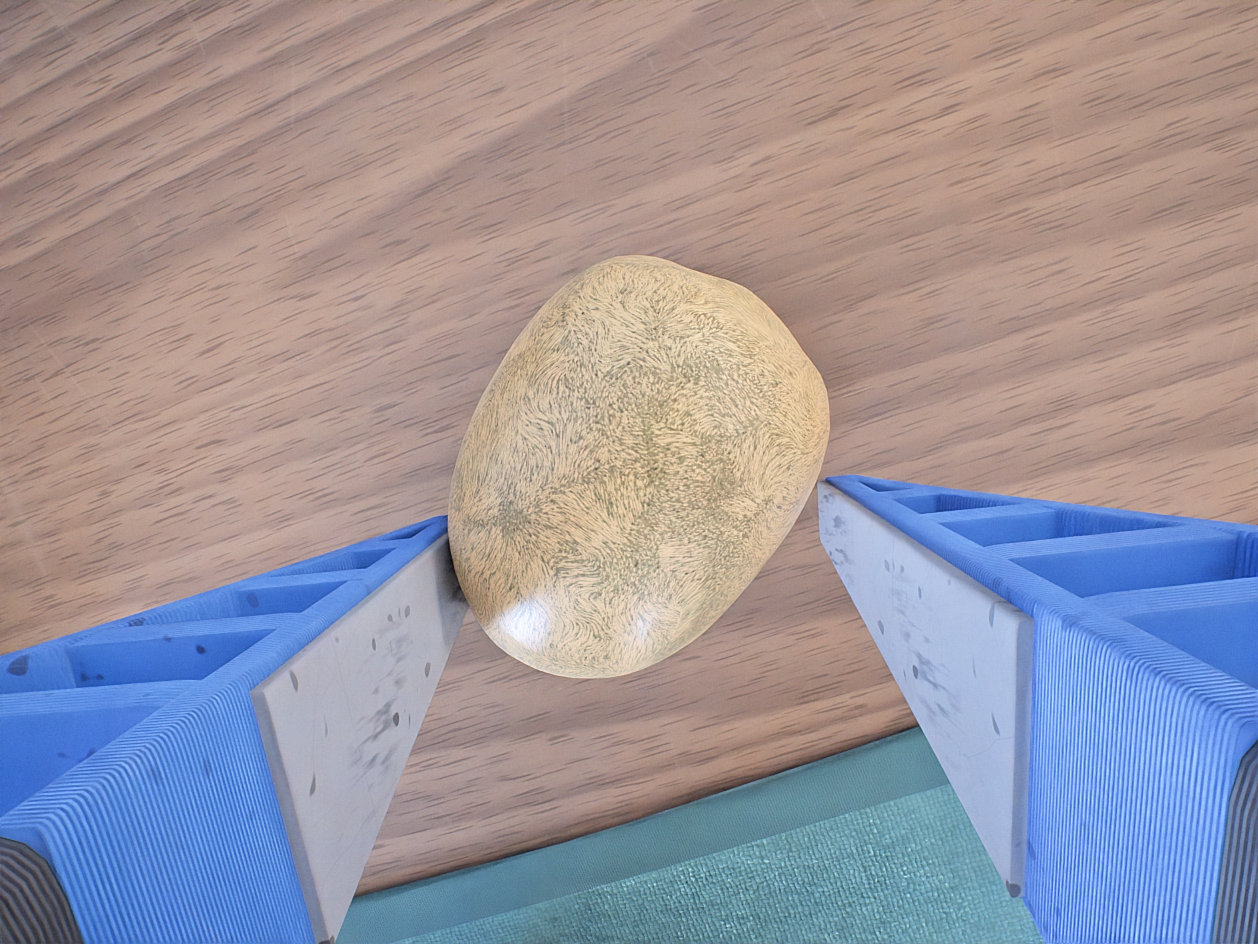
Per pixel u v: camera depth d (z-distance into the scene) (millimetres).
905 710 124
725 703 126
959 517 73
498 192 119
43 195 126
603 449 74
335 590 69
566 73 115
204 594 73
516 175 118
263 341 126
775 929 130
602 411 74
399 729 71
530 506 77
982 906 126
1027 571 53
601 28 114
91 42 122
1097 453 115
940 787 123
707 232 117
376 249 122
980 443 117
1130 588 59
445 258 121
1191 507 115
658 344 75
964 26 109
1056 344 114
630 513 75
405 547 86
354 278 123
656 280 81
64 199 126
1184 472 114
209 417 128
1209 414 113
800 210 115
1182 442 114
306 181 121
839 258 115
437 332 123
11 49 123
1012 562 56
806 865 128
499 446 80
